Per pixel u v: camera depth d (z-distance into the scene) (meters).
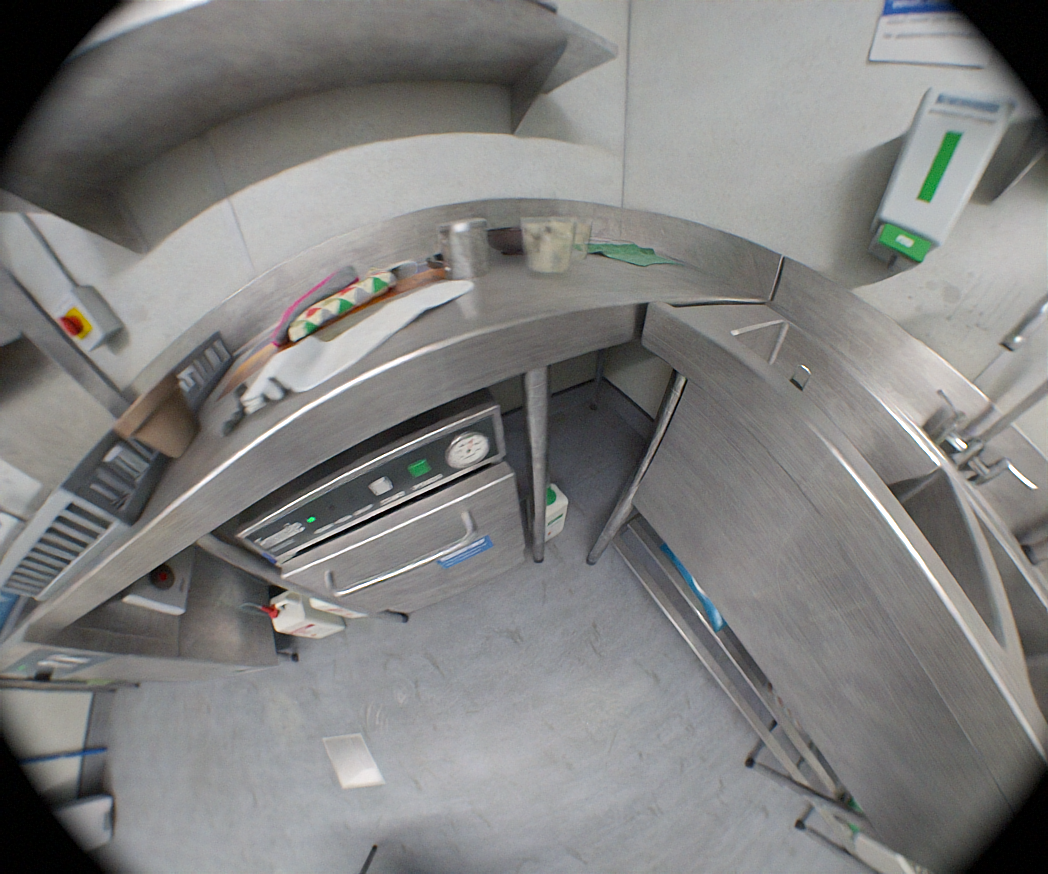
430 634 0.703
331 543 0.303
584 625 0.739
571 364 1.198
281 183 0.180
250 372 0.233
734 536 0.259
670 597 0.771
